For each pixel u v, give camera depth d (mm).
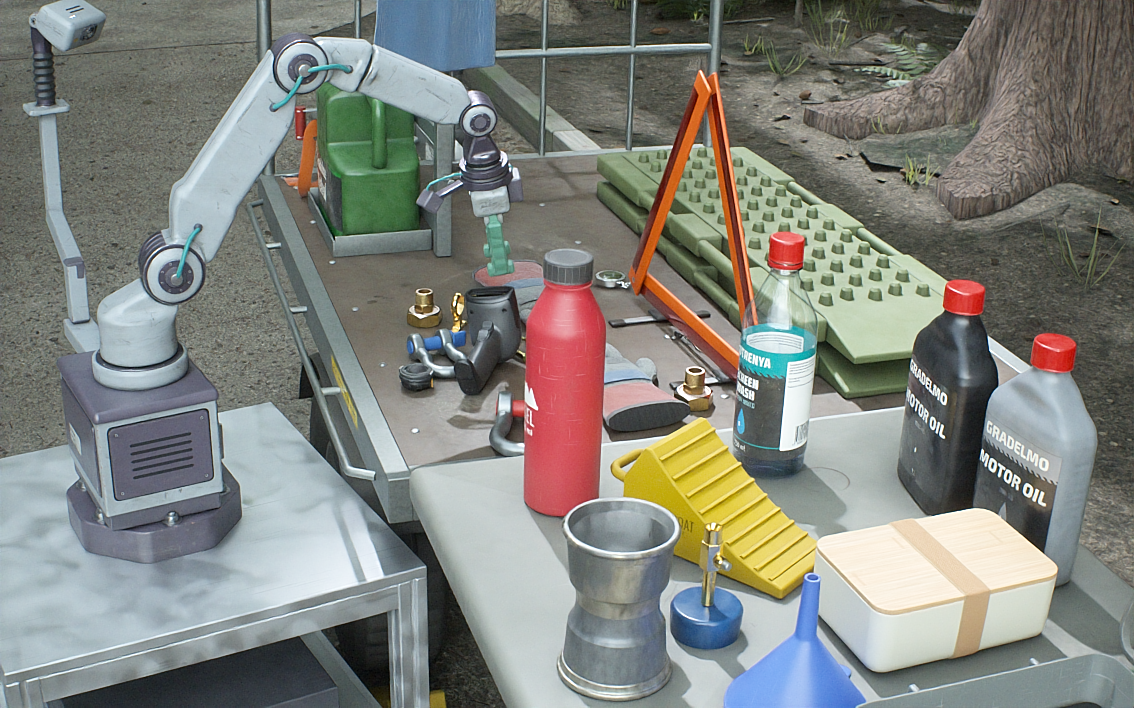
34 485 2054
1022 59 5082
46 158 2180
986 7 5305
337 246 2475
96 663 1706
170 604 1798
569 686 1198
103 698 1952
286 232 2588
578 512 1196
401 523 2188
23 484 2055
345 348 2136
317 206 2727
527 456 1449
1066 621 1299
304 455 2172
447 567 1398
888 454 1595
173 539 1886
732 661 1240
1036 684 1125
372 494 2183
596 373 1407
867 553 1268
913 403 1491
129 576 1851
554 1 7668
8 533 1930
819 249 2294
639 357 2140
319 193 2642
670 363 2124
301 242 2543
